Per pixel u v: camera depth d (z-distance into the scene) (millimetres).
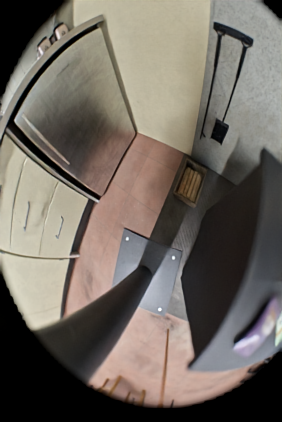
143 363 363
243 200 224
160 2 141
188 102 522
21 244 161
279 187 130
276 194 128
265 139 360
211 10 113
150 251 699
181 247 701
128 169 911
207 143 661
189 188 769
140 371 307
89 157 575
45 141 247
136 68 468
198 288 262
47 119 240
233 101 358
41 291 240
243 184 249
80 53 230
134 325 532
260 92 239
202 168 761
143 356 403
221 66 275
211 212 502
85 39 202
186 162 801
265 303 75
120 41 332
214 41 209
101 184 762
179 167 871
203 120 545
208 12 128
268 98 227
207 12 130
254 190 183
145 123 861
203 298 203
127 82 577
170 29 242
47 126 252
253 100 287
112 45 356
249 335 53
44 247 340
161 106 640
